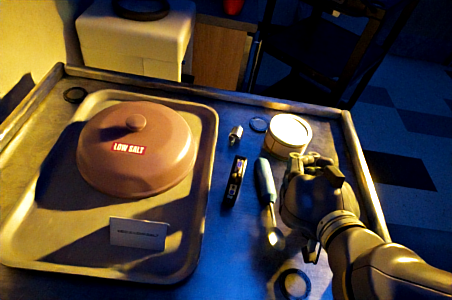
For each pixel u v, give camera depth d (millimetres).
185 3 1034
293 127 655
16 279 420
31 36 723
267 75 2620
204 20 1220
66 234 470
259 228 537
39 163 554
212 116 699
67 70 723
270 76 2617
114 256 459
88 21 850
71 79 731
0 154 554
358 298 270
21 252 441
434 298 250
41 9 745
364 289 264
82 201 513
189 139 586
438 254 1655
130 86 749
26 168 543
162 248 474
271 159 657
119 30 856
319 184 392
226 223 533
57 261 441
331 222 357
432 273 268
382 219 558
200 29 1251
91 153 518
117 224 451
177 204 539
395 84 2882
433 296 251
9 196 501
